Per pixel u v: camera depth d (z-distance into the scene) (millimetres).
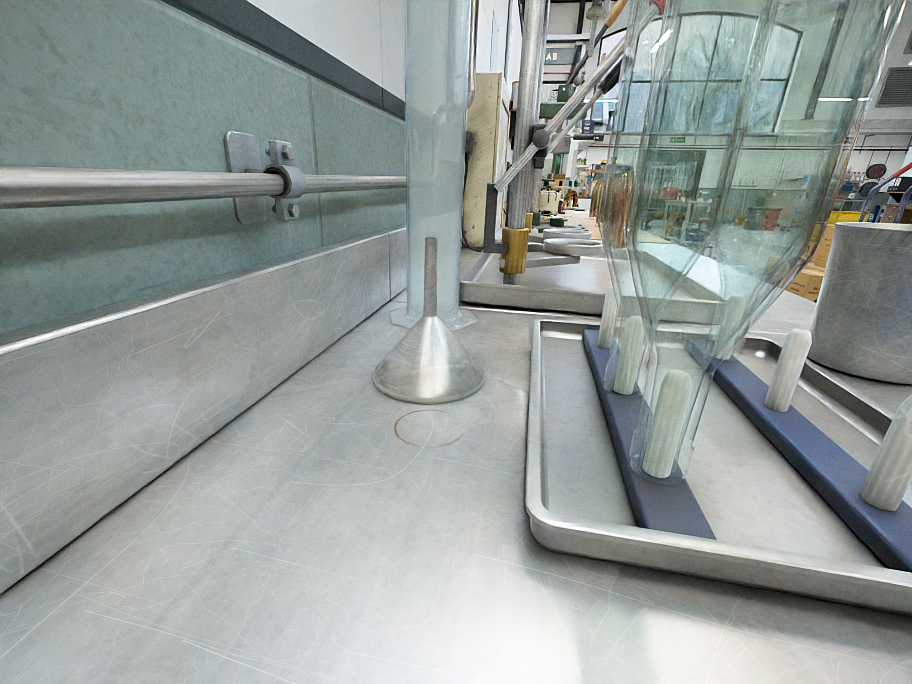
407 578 196
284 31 398
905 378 420
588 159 15115
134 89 261
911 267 388
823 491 251
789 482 266
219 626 174
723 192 14761
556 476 261
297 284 383
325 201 502
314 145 467
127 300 242
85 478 212
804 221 14381
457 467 274
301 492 247
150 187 228
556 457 279
